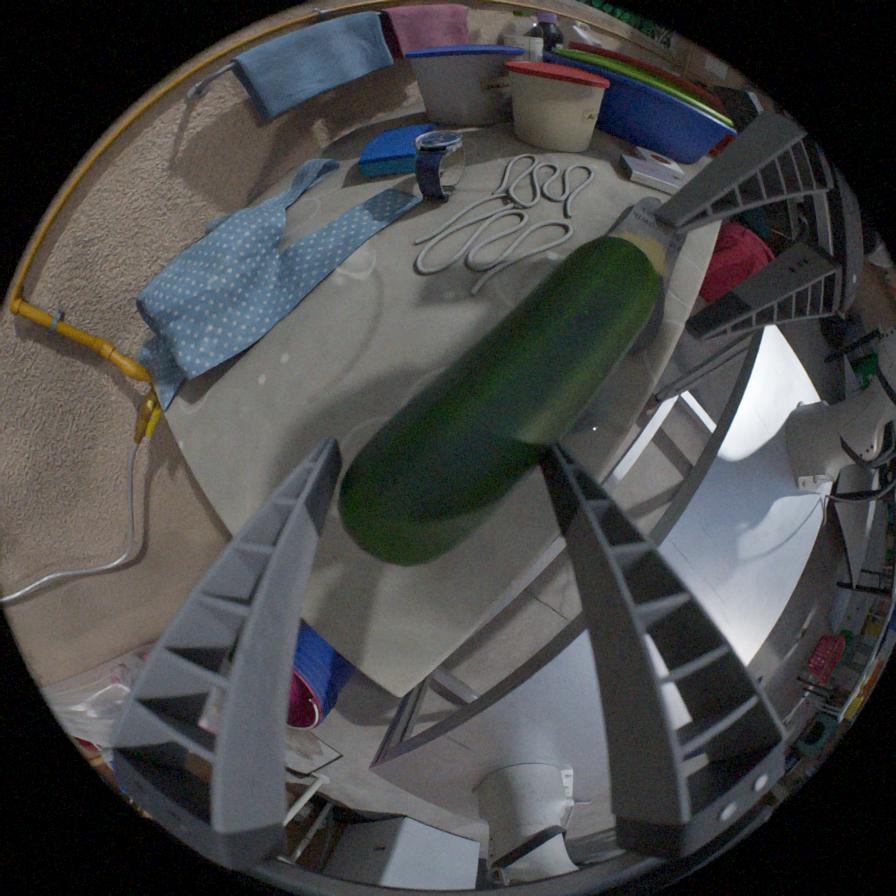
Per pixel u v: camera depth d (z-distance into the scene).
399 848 0.486
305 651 0.688
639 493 0.914
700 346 0.940
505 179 0.202
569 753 0.307
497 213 0.198
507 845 0.135
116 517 0.311
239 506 0.193
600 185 0.197
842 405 0.174
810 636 0.621
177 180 0.124
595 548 0.064
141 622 0.438
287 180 0.247
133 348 0.235
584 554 0.069
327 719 0.915
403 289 0.198
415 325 0.193
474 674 0.897
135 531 0.373
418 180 0.175
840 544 0.663
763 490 0.324
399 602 0.174
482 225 0.195
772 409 0.334
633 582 0.066
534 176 0.200
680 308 0.176
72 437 0.169
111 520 0.298
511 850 0.122
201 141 0.101
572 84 0.101
